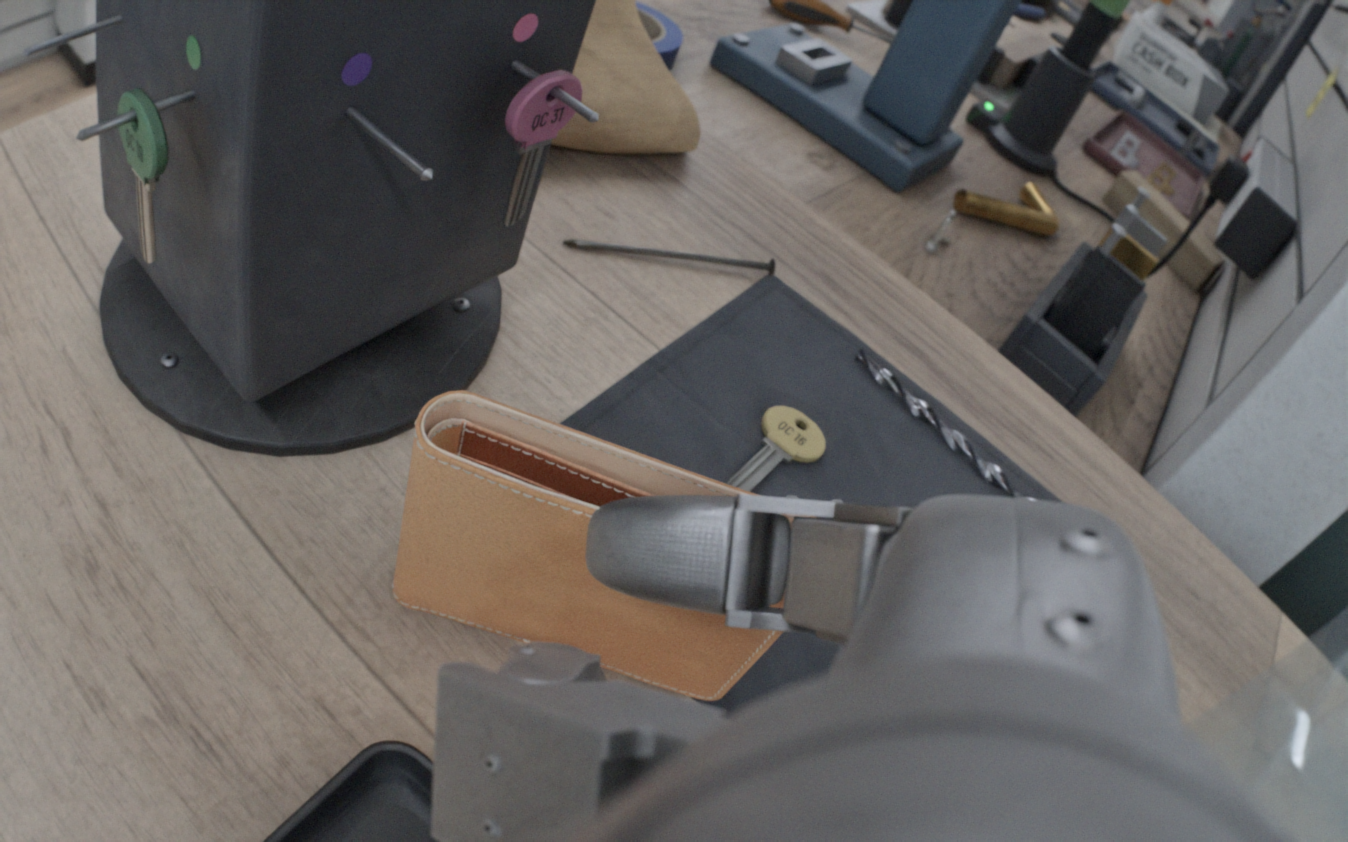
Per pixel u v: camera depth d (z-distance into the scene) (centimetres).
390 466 29.7
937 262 62.5
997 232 69.5
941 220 67.1
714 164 49.2
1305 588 52.5
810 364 40.1
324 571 26.3
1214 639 37.8
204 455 27.2
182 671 22.4
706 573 17.4
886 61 65.3
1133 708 5.1
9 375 25.8
